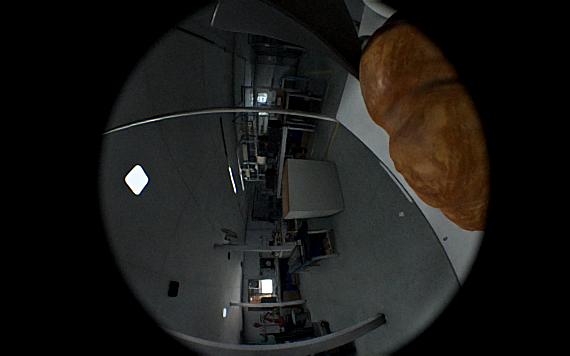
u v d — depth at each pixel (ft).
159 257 2.580
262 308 10.988
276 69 16.972
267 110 1.339
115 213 1.268
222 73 6.572
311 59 9.655
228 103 9.149
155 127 2.583
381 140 0.777
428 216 0.425
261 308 11.824
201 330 3.076
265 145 11.383
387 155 0.731
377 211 3.397
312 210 5.044
